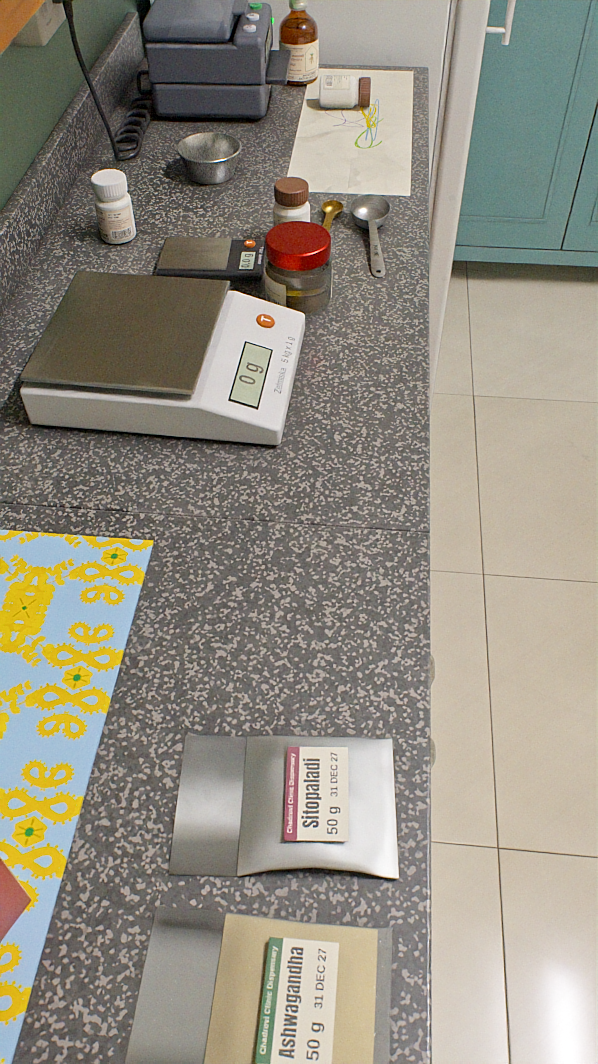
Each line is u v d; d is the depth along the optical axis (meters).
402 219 1.098
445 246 1.700
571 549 1.905
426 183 1.160
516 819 1.502
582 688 1.673
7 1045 0.493
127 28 1.353
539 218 2.371
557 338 2.409
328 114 1.302
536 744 1.596
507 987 1.328
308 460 0.811
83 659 0.664
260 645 0.675
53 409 0.819
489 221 2.392
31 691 0.646
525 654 1.725
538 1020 1.298
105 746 0.619
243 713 0.635
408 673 0.657
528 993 1.322
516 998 1.318
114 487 0.789
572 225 2.377
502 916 1.398
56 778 0.600
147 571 0.724
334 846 0.554
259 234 1.077
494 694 1.666
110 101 1.292
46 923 0.537
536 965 1.348
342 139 1.247
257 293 0.992
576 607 1.800
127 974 0.520
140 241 1.069
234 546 0.742
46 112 1.102
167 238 1.035
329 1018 0.484
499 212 2.369
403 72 1.403
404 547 0.739
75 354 0.820
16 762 0.608
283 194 0.993
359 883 0.554
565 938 1.374
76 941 0.532
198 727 0.628
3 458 0.816
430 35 1.415
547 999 1.317
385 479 0.793
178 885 0.554
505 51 2.061
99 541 0.743
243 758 0.611
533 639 1.748
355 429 0.838
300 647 0.673
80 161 1.182
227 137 1.175
